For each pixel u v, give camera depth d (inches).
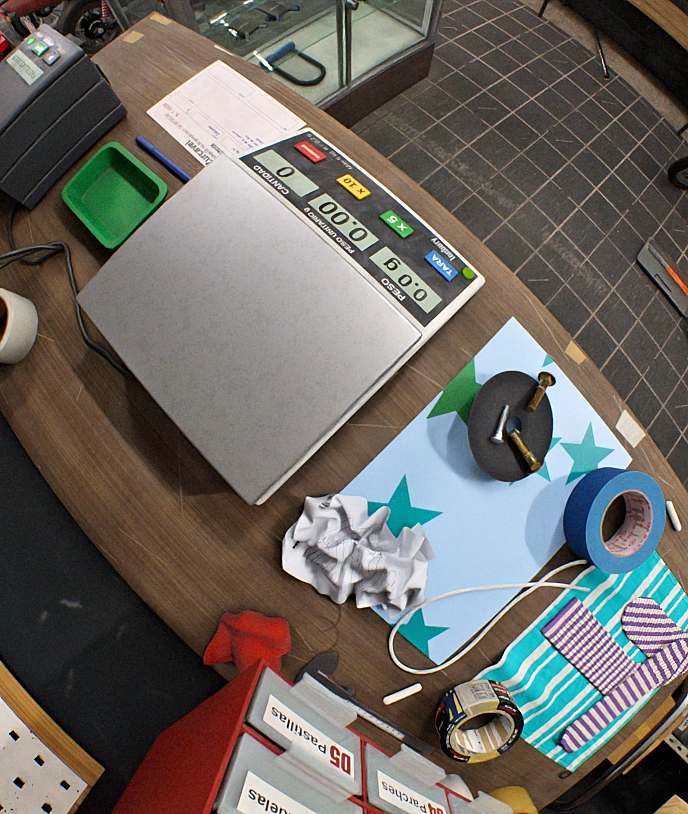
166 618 16.49
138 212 17.09
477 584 16.60
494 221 52.64
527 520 16.72
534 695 16.03
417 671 16.31
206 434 12.86
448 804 9.91
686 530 16.75
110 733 9.40
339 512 16.48
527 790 16.12
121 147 16.13
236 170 13.21
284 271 13.07
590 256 52.58
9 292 15.33
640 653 16.45
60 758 6.67
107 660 12.04
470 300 17.10
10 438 16.33
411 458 16.79
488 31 54.31
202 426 12.87
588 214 52.86
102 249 17.12
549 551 16.66
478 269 17.15
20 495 14.48
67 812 5.43
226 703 9.47
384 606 16.37
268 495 13.60
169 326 12.99
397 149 52.99
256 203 13.16
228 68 17.53
